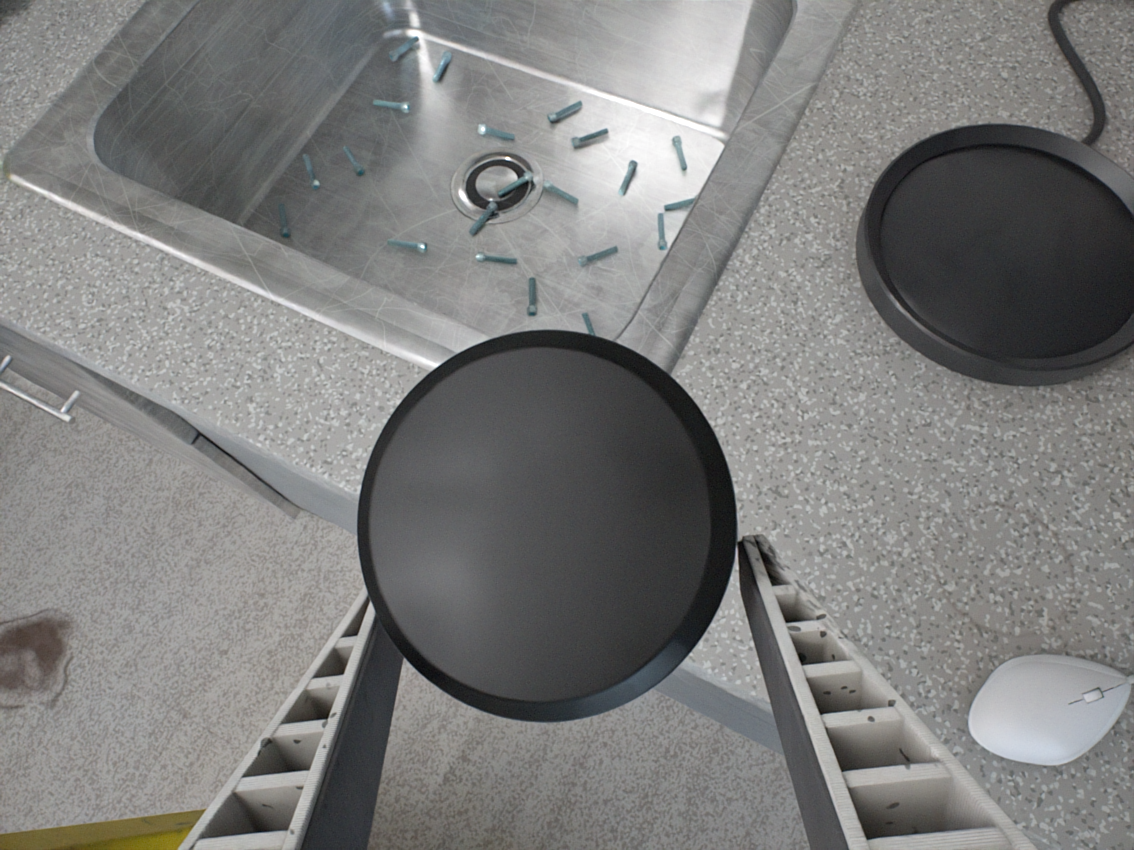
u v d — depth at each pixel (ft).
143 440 4.523
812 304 1.673
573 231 2.450
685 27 2.294
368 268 2.446
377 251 2.468
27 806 4.188
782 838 3.915
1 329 2.722
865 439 1.555
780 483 1.532
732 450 1.563
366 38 2.746
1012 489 1.500
